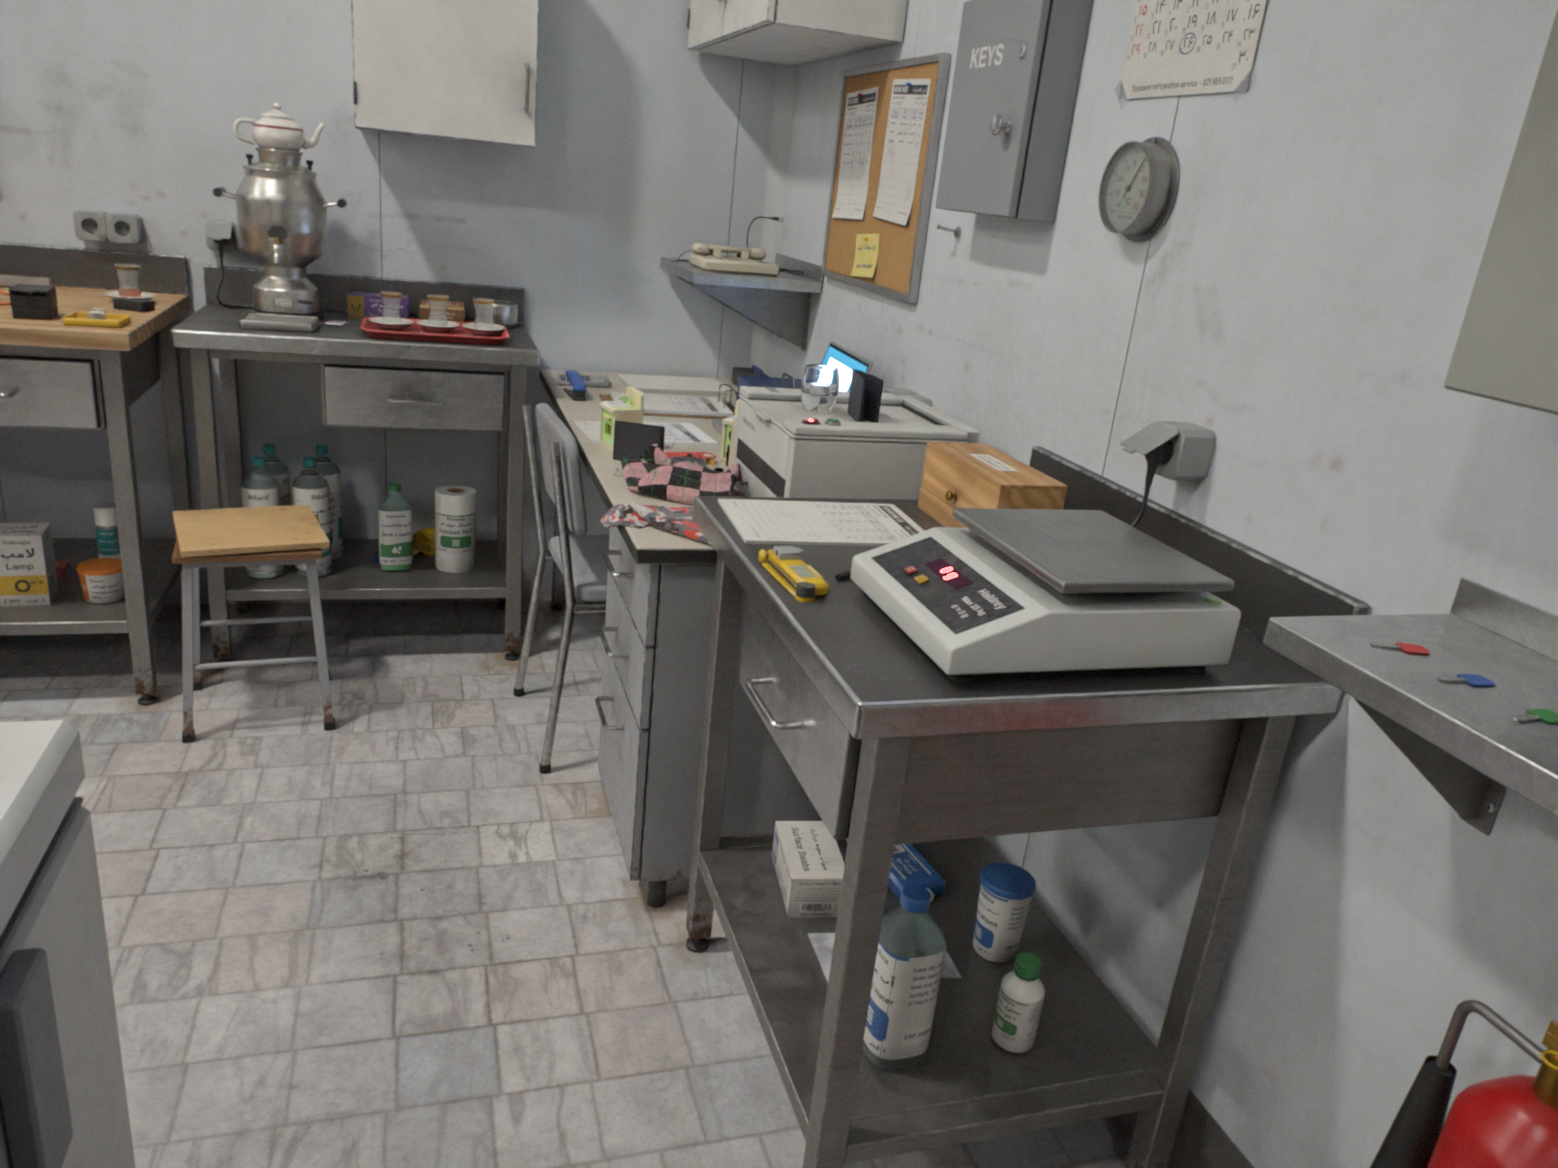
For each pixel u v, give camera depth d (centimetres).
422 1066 171.9
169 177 288.2
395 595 297.5
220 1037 173.3
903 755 119.3
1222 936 144.7
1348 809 131.3
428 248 312.0
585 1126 164.3
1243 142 147.0
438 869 219.3
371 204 304.0
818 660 123.0
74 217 280.6
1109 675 125.7
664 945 204.6
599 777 258.5
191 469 314.4
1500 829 112.7
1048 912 194.8
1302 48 137.0
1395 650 104.5
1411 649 104.6
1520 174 93.0
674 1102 170.2
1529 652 107.8
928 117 233.9
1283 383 140.5
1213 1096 154.3
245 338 261.3
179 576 323.6
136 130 282.5
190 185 290.1
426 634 324.7
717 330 344.1
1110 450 176.0
